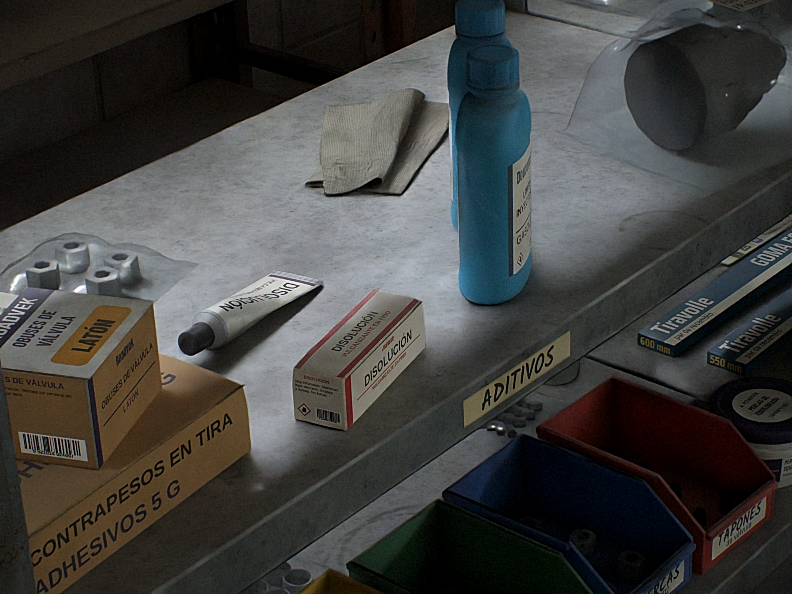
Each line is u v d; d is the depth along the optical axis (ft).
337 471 3.434
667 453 5.284
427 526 4.809
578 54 5.228
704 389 5.715
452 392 3.661
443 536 4.846
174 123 9.907
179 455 3.321
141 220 4.396
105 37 8.110
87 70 9.841
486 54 3.806
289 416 3.607
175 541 3.258
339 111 4.920
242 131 4.836
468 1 4.105
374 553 4.659
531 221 4.317
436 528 4.844
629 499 4.903
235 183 4.560
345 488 3.464
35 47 7.883
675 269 4.192
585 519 5.037
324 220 4.363
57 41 7.937
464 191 3.856
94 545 3.183
